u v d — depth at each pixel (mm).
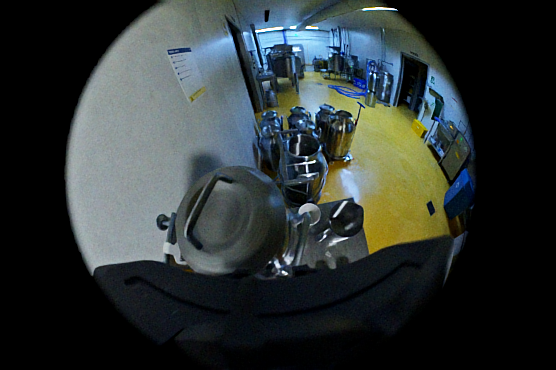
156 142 262
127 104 136
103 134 82
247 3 908
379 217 1120
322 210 508
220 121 718
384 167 1492
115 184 124
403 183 1242
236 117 1037
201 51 427
